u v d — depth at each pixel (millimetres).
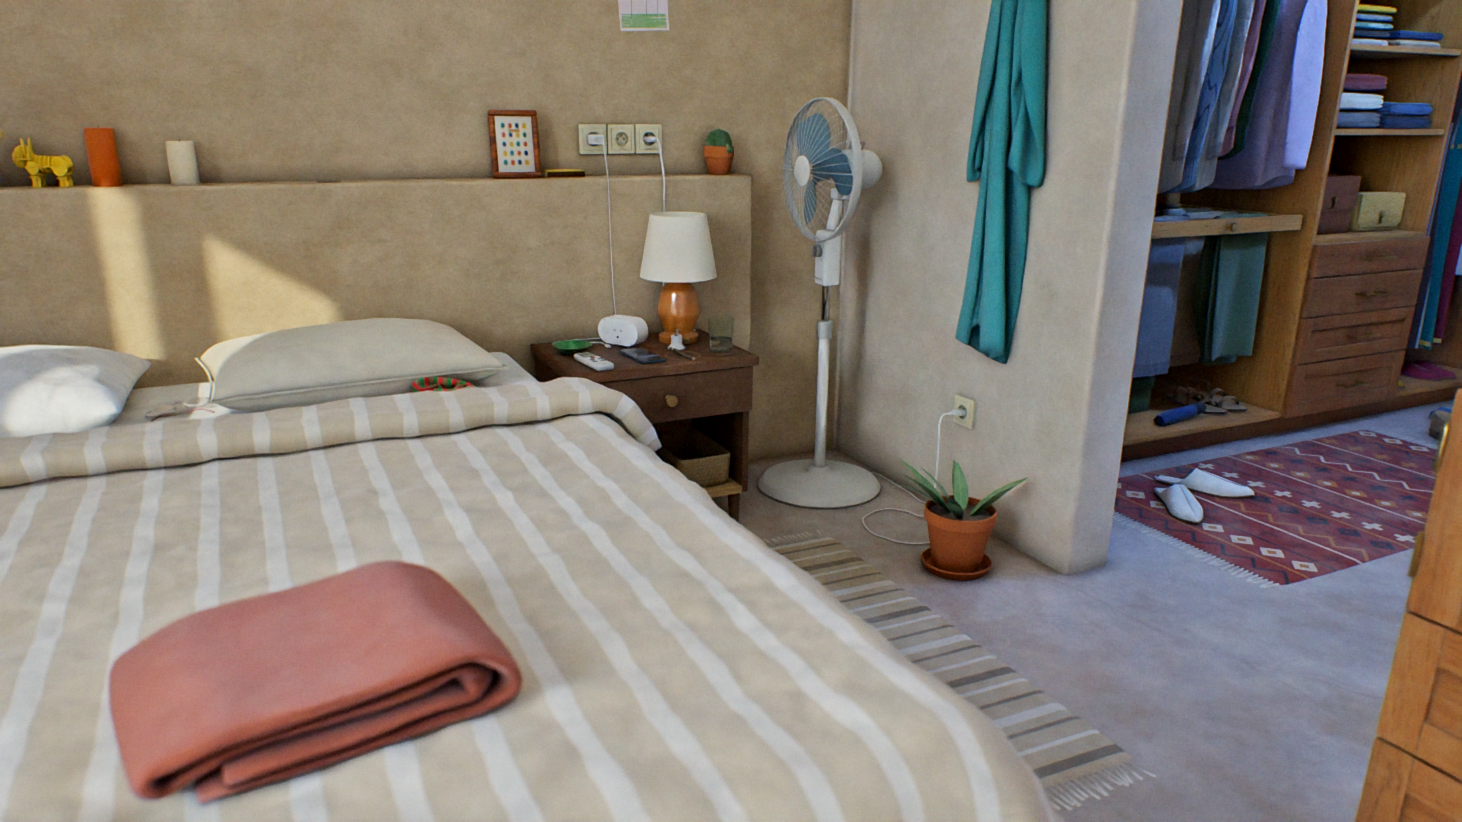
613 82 2826
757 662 1126
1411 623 1364
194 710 917
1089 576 2554
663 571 1347
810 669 1108
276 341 2184
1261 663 2154
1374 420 3895
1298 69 3239
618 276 2865
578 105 2801
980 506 2511
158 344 2402
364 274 2563
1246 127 3300
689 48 2895
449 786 921
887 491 3117
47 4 2228
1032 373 2575
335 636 1045
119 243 2310
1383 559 2668
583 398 2008
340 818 881
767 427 3371
